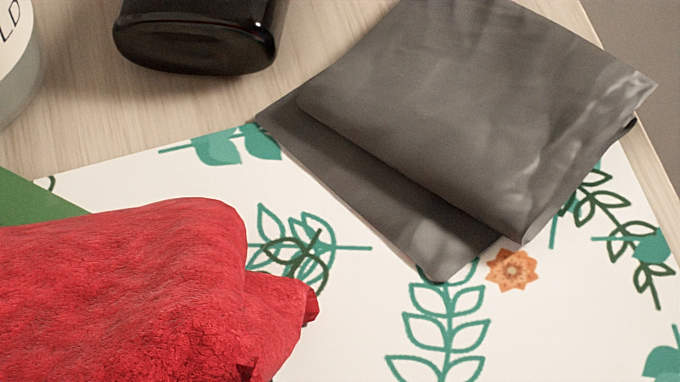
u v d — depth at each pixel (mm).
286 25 629
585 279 534
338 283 543
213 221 497
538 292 533
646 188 560
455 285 538
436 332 527
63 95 617
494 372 515
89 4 649
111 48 631
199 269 458
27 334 463
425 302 535
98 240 504
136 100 611
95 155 595
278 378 521
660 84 1015
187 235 484
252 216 566
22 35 590
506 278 538
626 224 547
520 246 546
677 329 518
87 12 646
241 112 602
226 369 422
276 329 473
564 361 515
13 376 445
